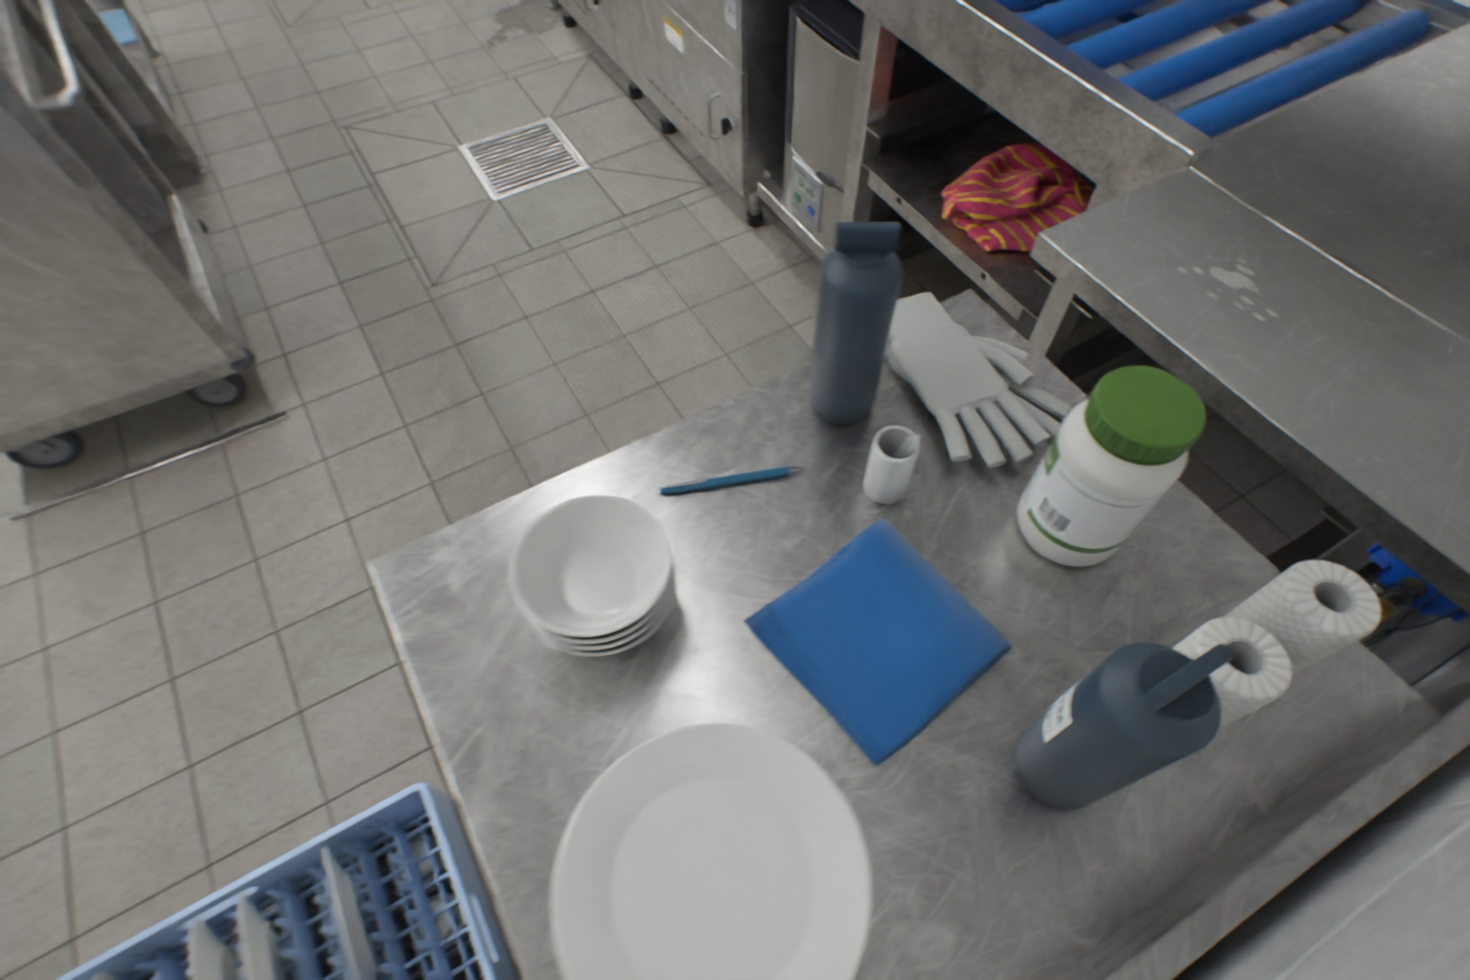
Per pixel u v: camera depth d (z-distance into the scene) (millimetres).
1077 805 544
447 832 1038
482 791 574
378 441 1829
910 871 544
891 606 635
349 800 1394
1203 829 558
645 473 727
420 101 2593
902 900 534
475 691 615
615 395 1900
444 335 2014
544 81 2660
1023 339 818
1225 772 579
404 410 1879
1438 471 711
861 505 707
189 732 1462
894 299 630
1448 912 365
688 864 508
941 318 804
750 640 637
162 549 1675
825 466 731
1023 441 719
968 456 713
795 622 638
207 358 1682
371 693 1500
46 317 1472
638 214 2273
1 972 1267
